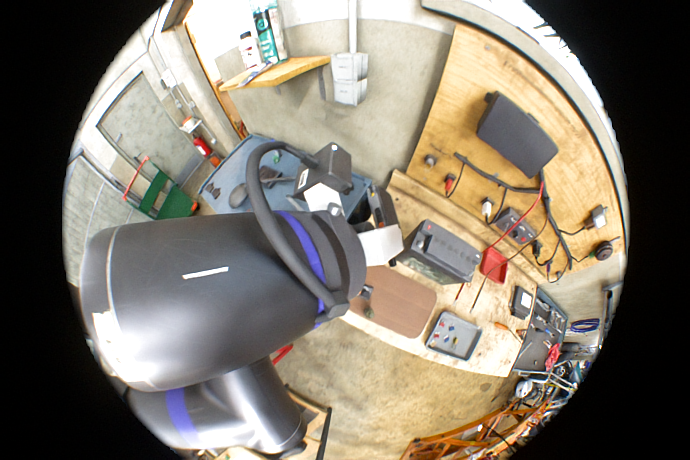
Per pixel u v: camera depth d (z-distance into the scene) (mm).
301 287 77
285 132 670
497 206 323
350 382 928
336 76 276
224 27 162
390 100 323
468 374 819
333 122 488
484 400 581
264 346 59
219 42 231
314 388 900
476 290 409
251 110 619
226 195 628
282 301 67
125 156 576
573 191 97
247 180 65
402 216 519
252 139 775
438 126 277
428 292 419
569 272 172
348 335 1103
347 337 1097
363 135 476
